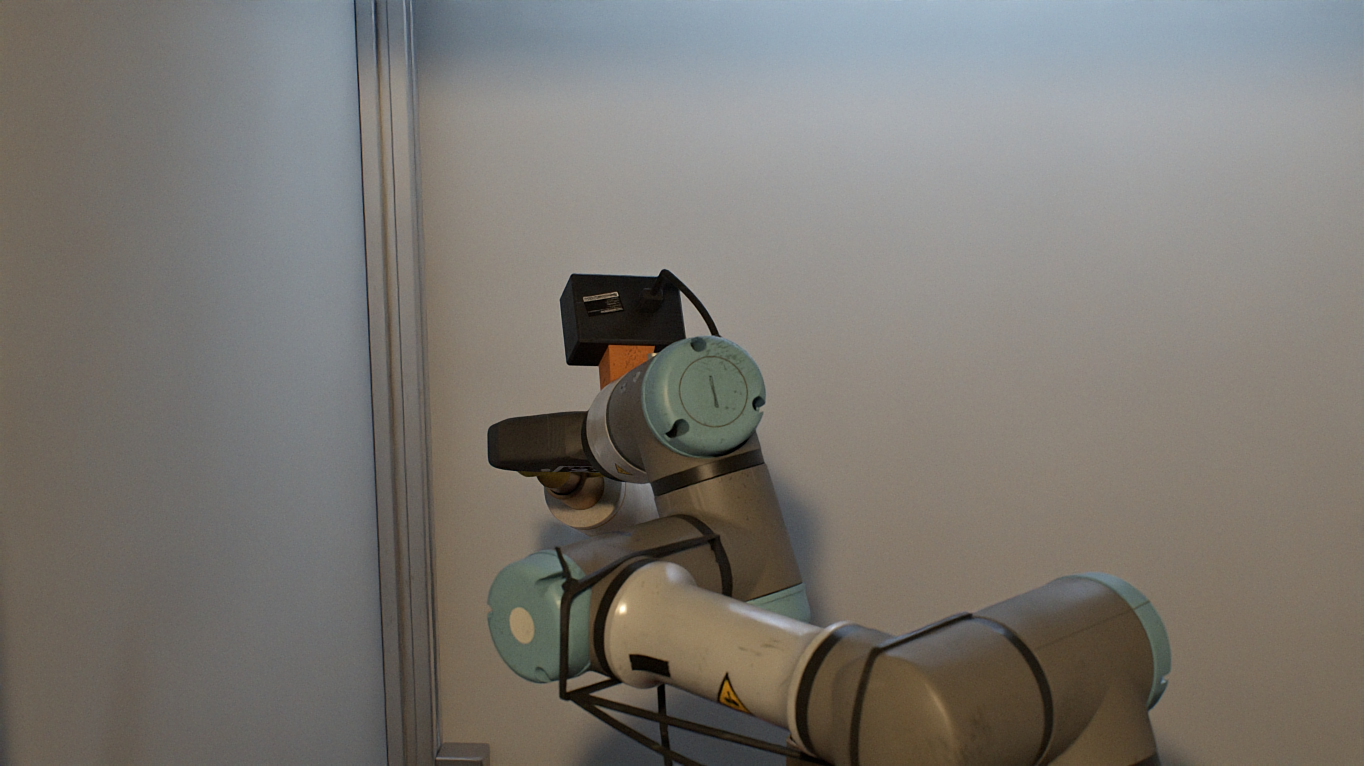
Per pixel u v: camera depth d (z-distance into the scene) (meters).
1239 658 1.828
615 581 1.083
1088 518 1.814
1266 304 1.765
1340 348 1.767
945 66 1.747
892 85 1.754
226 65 1.399
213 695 1.379
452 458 1.851
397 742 1.866
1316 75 1.724
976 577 1.833
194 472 1.338
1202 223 1.756
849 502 1.829
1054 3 1.730
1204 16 1.722
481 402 1.838
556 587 1.078
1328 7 1.712
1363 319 1.761
